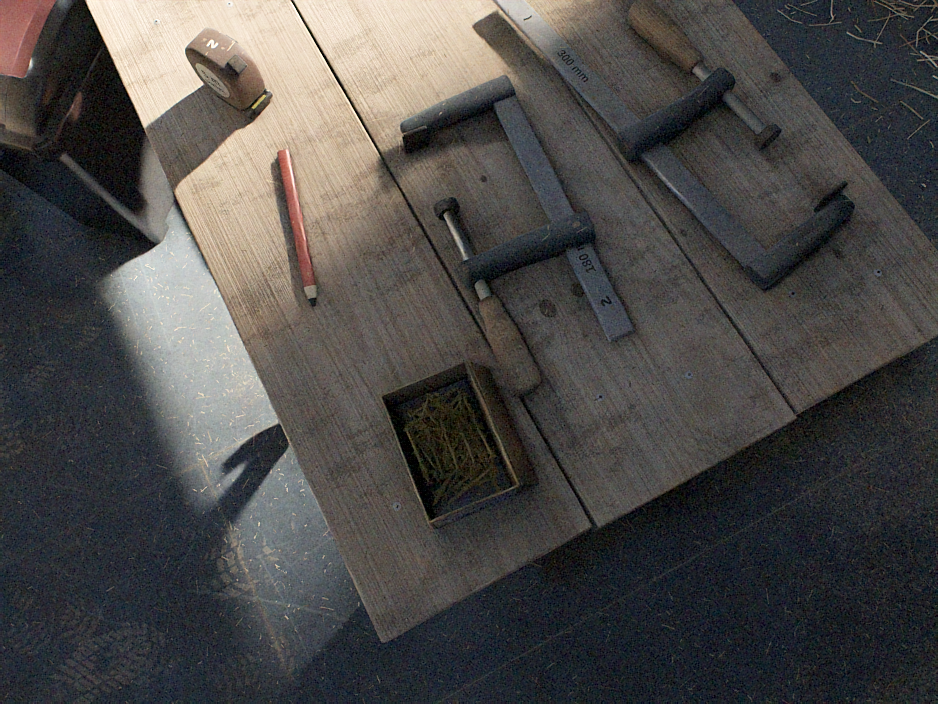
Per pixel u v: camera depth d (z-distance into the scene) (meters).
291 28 0.813
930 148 1.587
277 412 0.684
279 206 0.748
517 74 0.779
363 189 0.748
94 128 1.318
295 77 0.793
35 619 1.397
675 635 1.328
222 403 1.504
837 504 1.380
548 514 0.643
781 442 1.419
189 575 1.406
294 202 0.741
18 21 1.189
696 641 1.323
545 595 1.360
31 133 1.185
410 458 0.662
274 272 0.726
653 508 1.396
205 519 1.436
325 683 1.336
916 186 1.562
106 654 1.372
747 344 0.683
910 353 1.457
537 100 0.768
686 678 1.307
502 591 1.367
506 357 0.658
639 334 0.687
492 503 0.631
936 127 1.601
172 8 0.830
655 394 0.670
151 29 0.823
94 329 1.568
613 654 1.325
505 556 0.635
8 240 1.643
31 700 1.355
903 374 1.446
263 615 1.377
